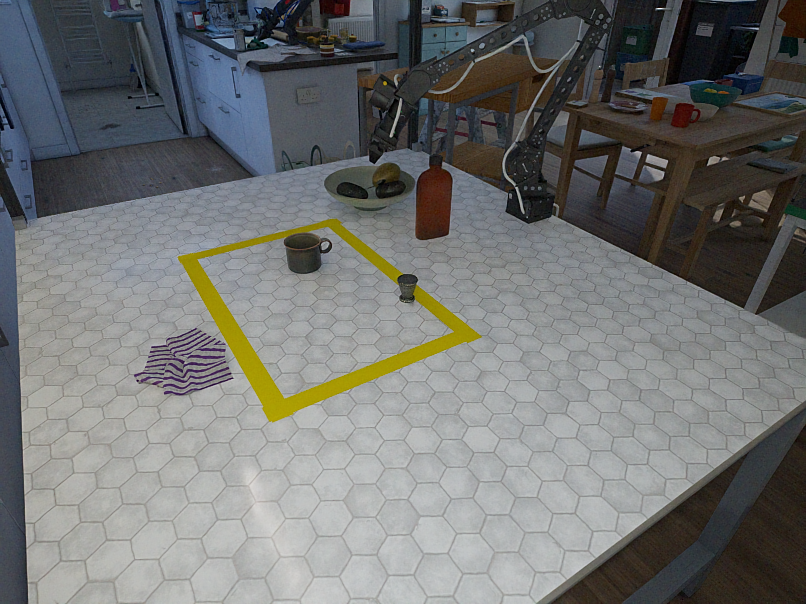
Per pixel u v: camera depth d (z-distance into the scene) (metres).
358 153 3.543
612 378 0.916
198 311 1.072
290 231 1.380
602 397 0.876
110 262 1.236
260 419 0.827
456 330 1.027
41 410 0.839
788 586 1.439
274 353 0.963
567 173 3.070
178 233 1.365
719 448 0.788
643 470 0.753
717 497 1.673
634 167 4.252
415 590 0.608
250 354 0.960
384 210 1.499
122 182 3.869
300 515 0.688
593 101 2.916
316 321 1.047
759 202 3.675
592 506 0.703
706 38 6.153
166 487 0.721
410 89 1.273
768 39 4.094
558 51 5.792
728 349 0.986
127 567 0.628
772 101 2.962
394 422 0.825
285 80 3.049
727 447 0.790
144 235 1.353
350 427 0.815
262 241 1.331
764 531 1.576
